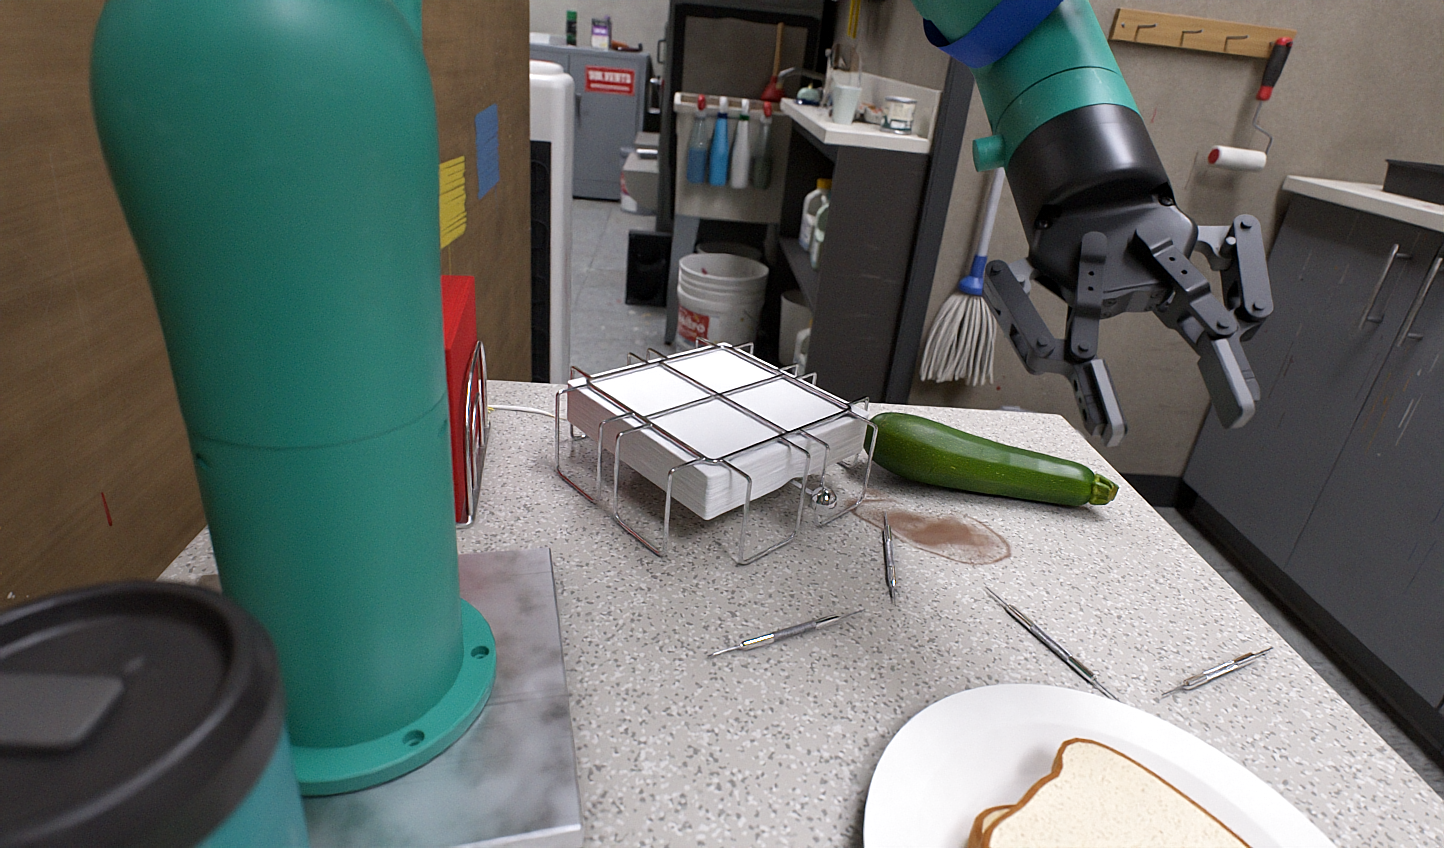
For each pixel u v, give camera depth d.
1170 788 0.345
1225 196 1.768
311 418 0.264
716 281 2.430
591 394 0.569
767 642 0.443
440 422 0.312
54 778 0.153
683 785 0.356
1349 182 1.744
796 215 2.524
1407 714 1.478
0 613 0.179
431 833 0.308
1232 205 1.778
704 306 2.470
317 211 0.235
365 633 0.309
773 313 2.663
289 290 0.243
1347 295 1.596
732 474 0.495
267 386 0.255
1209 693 0.443
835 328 1.878
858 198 1.748
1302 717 0.433
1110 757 0.358
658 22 4.964
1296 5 1.601
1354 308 1.578
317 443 0.269
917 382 1.928
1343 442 1.585
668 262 3.144
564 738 0.355
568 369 2.127
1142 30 1.590
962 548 0.551
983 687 0.407
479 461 0.585
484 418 0.630
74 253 0.404
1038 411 1.982
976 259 1.734
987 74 0.456
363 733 0.329
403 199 0.252
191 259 0.235
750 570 0.505
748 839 0.335
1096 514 0.612
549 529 0.524
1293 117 1.700
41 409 0.389
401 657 0.325
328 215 0.237
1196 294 0.368
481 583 0.445
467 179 1.179
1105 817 0.329
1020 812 0.327
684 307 2.536
